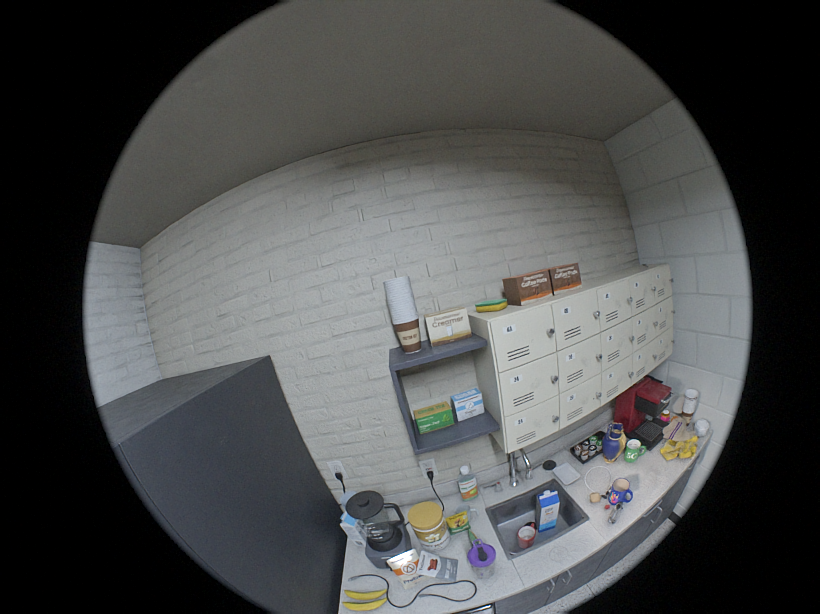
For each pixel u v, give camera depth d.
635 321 0.779
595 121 0.772
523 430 0.749
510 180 0.934
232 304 0.850
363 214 0.885
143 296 0.770
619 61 0.332
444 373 0.964
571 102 0.654
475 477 1.001
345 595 0.458
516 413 0.741
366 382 0.938
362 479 0.969
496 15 0.281
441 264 0.929
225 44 0.191
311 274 0.881
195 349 0.838
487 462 1.020
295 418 0.913
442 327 0.806
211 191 0.738
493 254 0.948
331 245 0.884
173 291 0.804
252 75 0.327
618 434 0.772
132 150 0.264
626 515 0.481
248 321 0.867
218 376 0.602
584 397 0.771
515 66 0.486
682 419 0.676
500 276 0.958
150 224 0.647
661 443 0.695
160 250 0.775
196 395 0.409
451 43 0.395
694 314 0.700
